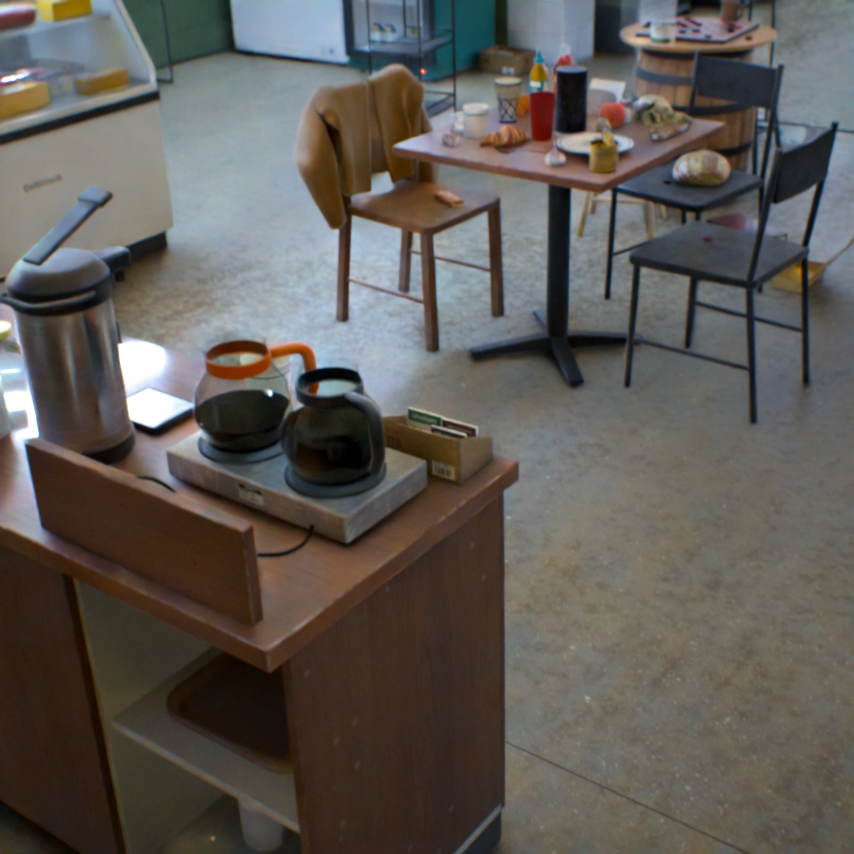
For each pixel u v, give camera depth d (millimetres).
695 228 4119
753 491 3536
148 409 2249
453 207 4397
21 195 4779
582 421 3939
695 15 9662
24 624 2104
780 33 8963
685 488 3564
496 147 3901
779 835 2426
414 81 4556
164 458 2121
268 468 1964
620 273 5025
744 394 4060
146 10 8478
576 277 5004
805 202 5705
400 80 4528
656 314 4652
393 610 1897
